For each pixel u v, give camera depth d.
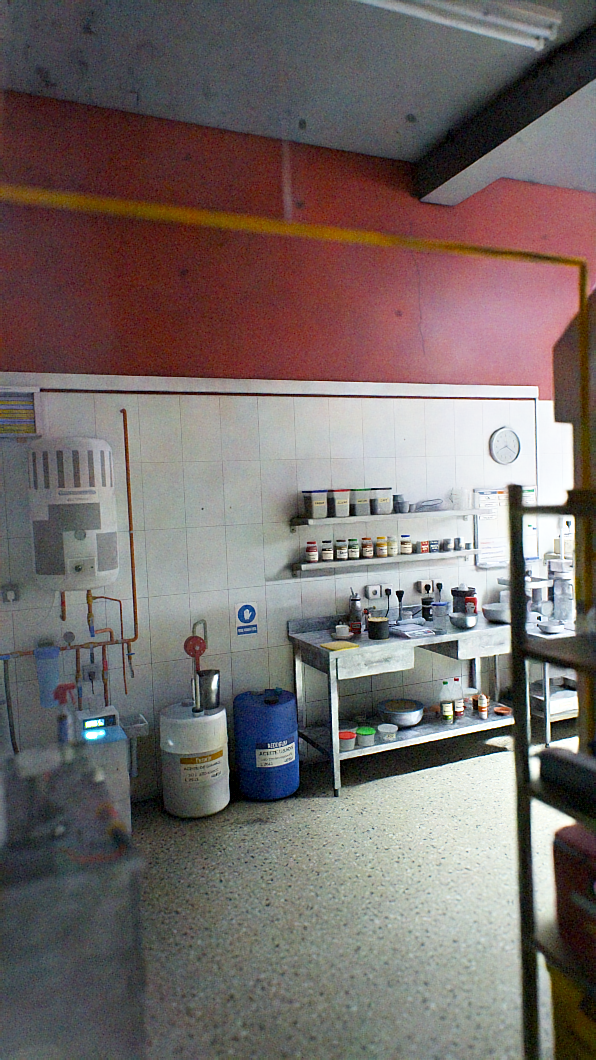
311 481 4.693
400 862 3.461
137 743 4.284
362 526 4.860
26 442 3.952
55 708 4.086
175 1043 2.396
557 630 4.861
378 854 3.542
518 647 1.945
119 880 1.796
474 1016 2.462
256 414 4.521
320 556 4.738
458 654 4.512
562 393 2.452
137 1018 1.827
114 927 1.795
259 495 4.548
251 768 4.180
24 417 3.844
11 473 3.950
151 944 2.917
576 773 1.866
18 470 3.964
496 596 5.344
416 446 5.014
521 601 1.944
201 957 2.822
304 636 4.565
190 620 4.392
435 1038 2.373
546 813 3.911
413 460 5.008
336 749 4.193
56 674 3.958
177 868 3.489
